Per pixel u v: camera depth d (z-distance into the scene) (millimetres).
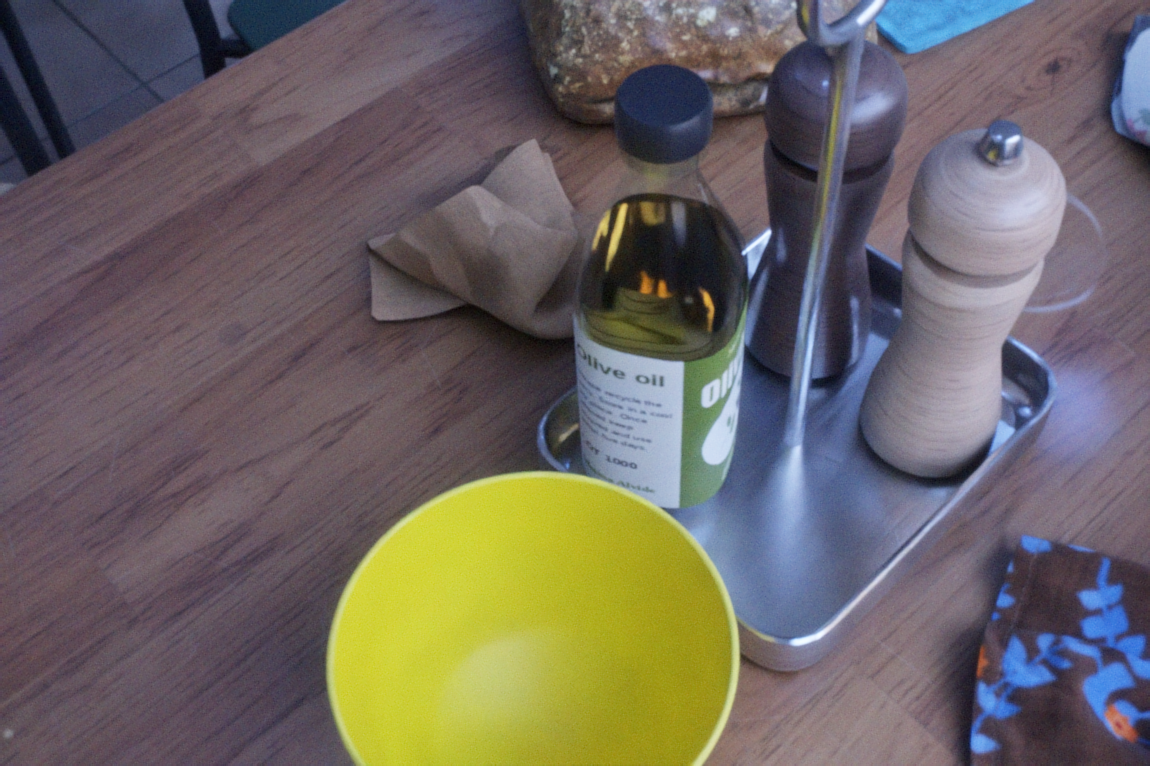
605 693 512
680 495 544
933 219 471
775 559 555
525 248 598
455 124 708
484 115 711
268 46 748
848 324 582
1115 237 648
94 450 603
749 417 594
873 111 492
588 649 517
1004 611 538
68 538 578
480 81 726
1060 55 719
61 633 553
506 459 592
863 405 580
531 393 611
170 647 548
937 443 554
